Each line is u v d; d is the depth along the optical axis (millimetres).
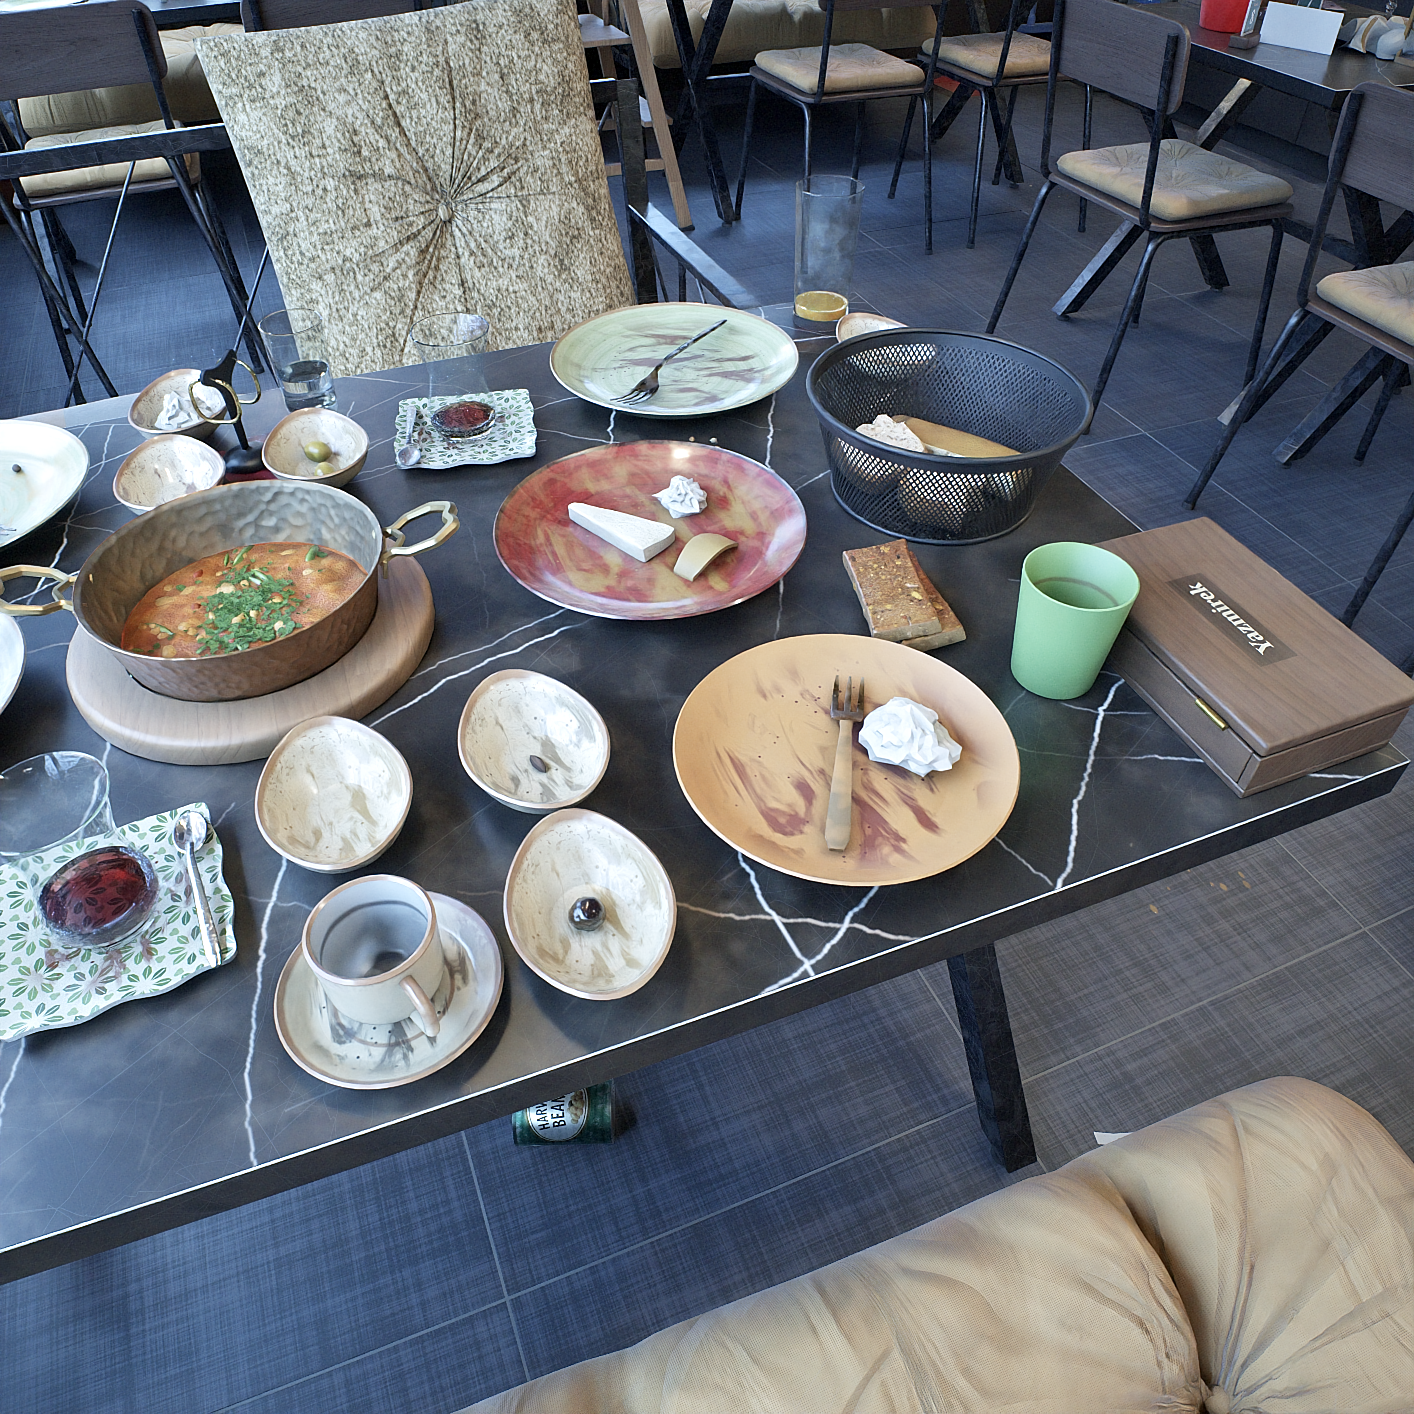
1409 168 1578
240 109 1314
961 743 635
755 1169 1191
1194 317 2863
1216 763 628
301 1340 1058
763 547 781
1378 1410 611
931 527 786
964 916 557
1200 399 2518
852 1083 1267
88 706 643
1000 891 569
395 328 1434
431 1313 1079
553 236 1472
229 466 871
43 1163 458
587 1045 503
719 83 3289
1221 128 2611
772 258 3139
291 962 517
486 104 1386
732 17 3532
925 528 789
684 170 3743
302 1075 491
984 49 3085
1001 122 3577
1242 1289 677
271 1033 506
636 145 1624
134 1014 513
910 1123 1230
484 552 793
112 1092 483
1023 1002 1346
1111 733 656
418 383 989
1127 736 654
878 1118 1235
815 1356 617
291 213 1362
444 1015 507
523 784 614
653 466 853
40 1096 481
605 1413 632
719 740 637
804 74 2830
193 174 2357
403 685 686
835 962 537
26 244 1395
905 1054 1294
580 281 1506
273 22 2170
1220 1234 686
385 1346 1056
